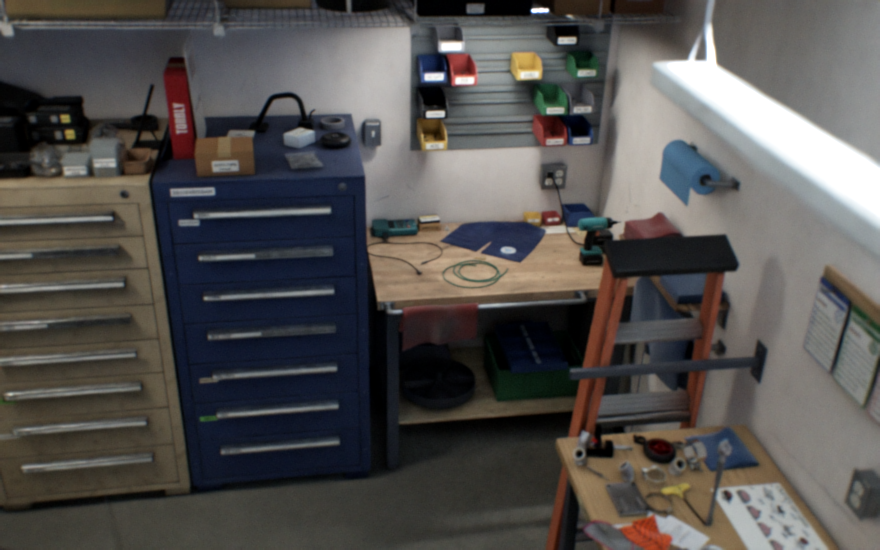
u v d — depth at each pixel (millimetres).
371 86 3876
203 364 3543
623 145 3953
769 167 1424
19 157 3266
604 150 4190
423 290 3635
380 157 4034
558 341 4363
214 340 3499
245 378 3603
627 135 3900
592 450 2810
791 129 1484
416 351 4279
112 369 3490
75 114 3418
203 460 3759
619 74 3960
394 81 3882
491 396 4138
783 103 2655
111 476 3724
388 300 3558
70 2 2906
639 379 3750
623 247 2650
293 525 3703
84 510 3765
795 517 2588
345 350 3614
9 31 2868
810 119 2523
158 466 3737
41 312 3332
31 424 3549
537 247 4008
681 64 1837
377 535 3662
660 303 3364
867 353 2284
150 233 3250
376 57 3821
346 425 3790
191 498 3834
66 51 3625
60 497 3730
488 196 4208
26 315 3329
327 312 3518
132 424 3590
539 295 3656
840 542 2498
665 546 2446
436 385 4111
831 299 2422
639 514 2576
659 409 2988
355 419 3783
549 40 3832
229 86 3784
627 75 3867
